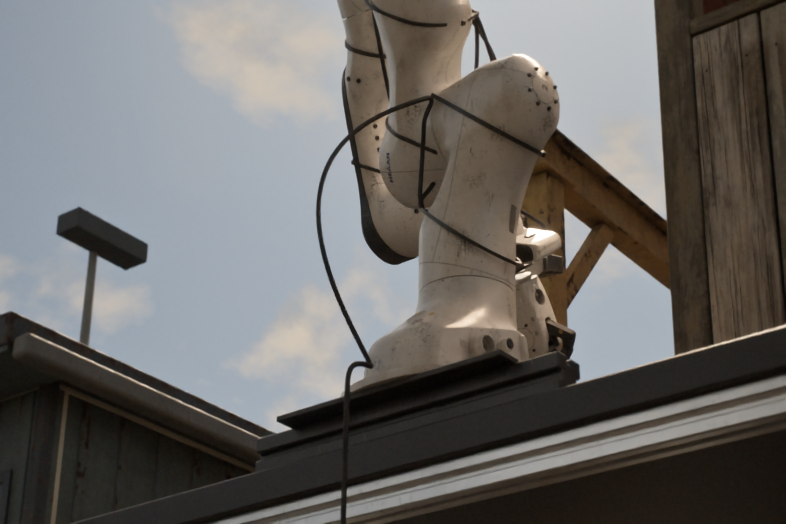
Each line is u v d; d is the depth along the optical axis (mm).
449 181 1714
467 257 1679
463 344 1592
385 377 1547
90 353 5740
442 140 1755
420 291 1705
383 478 1544
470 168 1708
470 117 1715
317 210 1617
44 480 5571
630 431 1384
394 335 1598
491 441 1458
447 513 1646
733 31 3896
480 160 1707
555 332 2088
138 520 1745
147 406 5802
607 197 4968
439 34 1769
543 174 4573
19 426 5738
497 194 1709
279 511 1622
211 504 1677
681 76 3952
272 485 1626
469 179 1706
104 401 5898
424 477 1510
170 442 6156
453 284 1668
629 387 1378
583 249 4749
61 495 5637
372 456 1549
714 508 1614
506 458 1455
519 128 1700
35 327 5552
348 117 2058
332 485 1573
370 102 2032
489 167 1706
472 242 1678
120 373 5842
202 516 1680
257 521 1640
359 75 2008
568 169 4790
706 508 1615
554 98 1724
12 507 5606
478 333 1613
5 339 5439
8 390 5763
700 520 1651
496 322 1647
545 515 1646
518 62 1715
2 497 5644
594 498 1593
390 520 1558
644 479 1539
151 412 5842
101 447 5850
